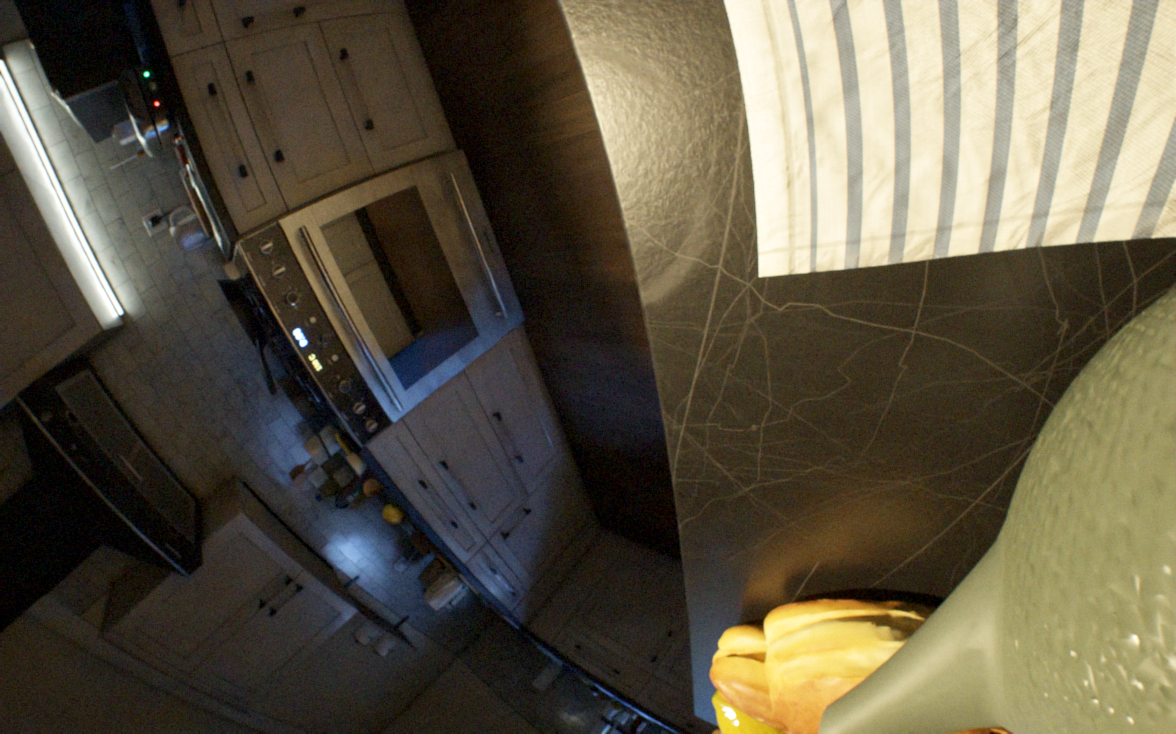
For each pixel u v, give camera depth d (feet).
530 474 6.060
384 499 5.778
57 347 1.903
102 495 2.061
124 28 1.547
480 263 4.679
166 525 2.633
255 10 2.121
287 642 3.973
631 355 4.726
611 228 3.819
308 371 3.331
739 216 0.226
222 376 4.100
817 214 0.187
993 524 0.182
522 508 6.038
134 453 2.825
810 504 0.318
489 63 3.386
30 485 1.758
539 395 5.943
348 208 3.326
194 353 3.772
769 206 0.205
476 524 5.344
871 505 0.268
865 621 0.271
